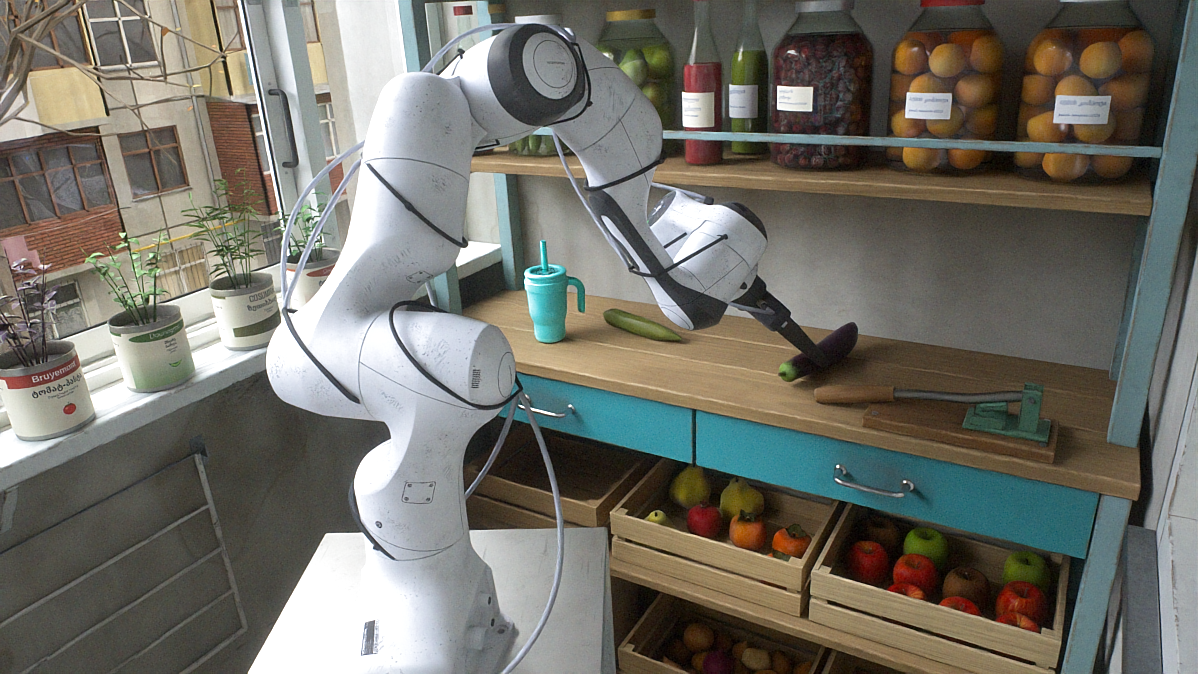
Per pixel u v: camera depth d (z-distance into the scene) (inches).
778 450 49.24
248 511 58.02
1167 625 29.60
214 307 51.80
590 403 55.69
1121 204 38.51
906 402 46.64
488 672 33.69
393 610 32.41
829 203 56.21
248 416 56.88
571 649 35.14
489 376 29.32
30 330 41.10
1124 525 40.24
